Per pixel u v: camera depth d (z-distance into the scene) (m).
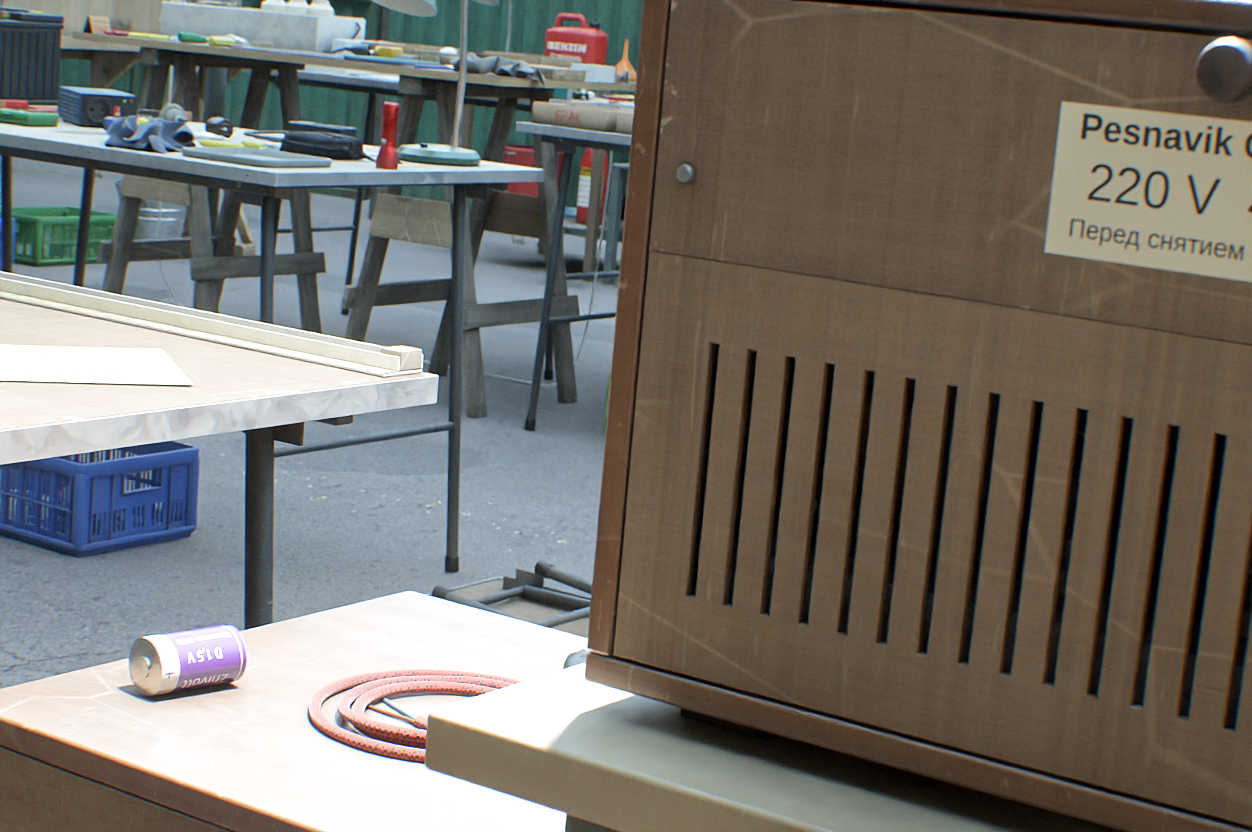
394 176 3.807
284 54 5.925
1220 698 0.751
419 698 1.365
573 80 5.793
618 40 9.721
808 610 0.870
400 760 1.252
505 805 1.196
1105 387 0.764
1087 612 0.775
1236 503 0.742
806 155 0.818
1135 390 0.758
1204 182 0.737
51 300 1.911
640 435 0.869
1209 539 0.911
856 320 0.813
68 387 1.547
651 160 0.854
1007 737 0.796
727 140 0.835
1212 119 0.734
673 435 0.861
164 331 1.819
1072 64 0.759
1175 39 0.738
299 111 6.603
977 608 0.798
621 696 0.922
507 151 9.186
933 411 0.800
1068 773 0.784
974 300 0.787
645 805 0.829
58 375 1.580
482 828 1.160
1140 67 0.746
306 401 1.616
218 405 1.543
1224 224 0.735
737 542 0.895
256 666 1.399
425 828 1.153
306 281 6.599
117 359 1.665
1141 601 0.764
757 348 0.837
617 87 5.948
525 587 3.998
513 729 0.868
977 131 0.780
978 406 0.790
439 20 10.216
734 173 0.835
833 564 0.828
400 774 1.229
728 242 0.839
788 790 0.826
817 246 0.819
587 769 0.841
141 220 8.400
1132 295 0.755
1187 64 0.737
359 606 1.557
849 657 0.828
